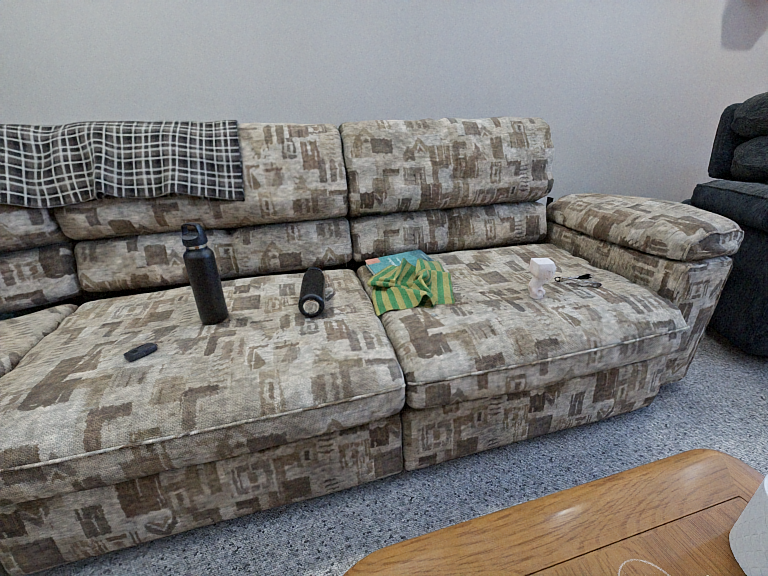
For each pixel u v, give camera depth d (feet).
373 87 5.223
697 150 7.331
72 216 3.457
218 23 4.454
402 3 4.894
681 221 3.614
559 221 4.912
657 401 4.098
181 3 4.286
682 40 6.242
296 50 4.787
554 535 1.366
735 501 1.469
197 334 2.970
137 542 2.656
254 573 2.604
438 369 2.735
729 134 5.478
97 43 4.230
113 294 4.409
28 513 2.368
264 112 4.980
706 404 4.035
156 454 2.247
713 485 1.536
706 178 7.712
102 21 4.164
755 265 4.281
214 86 4.705
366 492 3.163
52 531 2.442
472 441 3.254
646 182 7.312
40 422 2.172
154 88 4.545
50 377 2.480
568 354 2.938
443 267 4.212
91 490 2.435
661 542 1.334
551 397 3.346
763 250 4.200
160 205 3.591
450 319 3.121
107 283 3.738
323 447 2.827
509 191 4.614
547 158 4.650
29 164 3.310
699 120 7.037
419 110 5.529
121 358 2.647
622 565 1.268
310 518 2.964
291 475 2.826
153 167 3.495
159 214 3.608
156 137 3.529
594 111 6.342
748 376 4.455
